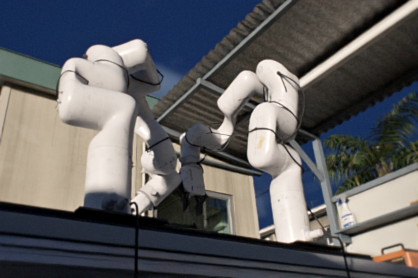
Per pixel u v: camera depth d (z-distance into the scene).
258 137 1.188
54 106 3.039
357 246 2.921
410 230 2.640
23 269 0.861
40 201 2.687
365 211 2.934
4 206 0.670
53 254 0.687
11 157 2.701
